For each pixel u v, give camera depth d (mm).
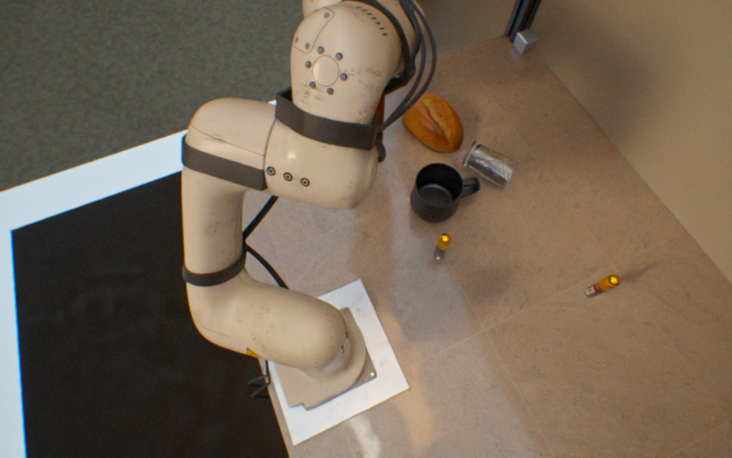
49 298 1479
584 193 808
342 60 274
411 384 655
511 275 734
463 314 704
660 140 753
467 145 854
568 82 910
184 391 1350
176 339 1421
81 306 1467
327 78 279
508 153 847
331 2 367
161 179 1696
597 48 804
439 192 798
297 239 761
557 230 773
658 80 712
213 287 400
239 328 409
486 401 645
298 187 328
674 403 646
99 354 1397
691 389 655
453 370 665
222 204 366
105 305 1470
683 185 744
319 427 619
